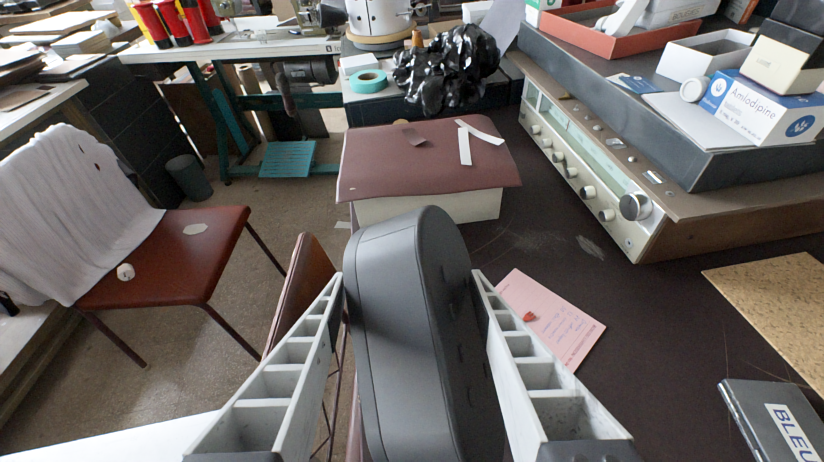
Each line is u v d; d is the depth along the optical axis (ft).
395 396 0.467
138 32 6.429
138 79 5.342
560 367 0.364
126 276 3.213
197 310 4.727
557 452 0.277
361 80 3.001
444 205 1.940
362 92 2.995
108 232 3.517
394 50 3.776
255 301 4.768
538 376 0.381
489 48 2.598
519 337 0.416
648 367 1.396
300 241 1.969
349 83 3.188
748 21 2.280
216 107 6.382
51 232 2.970
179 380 4.041
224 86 6.708
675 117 1.457
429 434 0.437
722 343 1.445
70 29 5.458
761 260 1.716
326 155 7.328
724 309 1.553
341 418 3.628
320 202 6.215
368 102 2.939
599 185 1.881
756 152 1.305
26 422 3.819
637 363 1.410
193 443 0.286
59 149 3.162
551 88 2.225
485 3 4.176
